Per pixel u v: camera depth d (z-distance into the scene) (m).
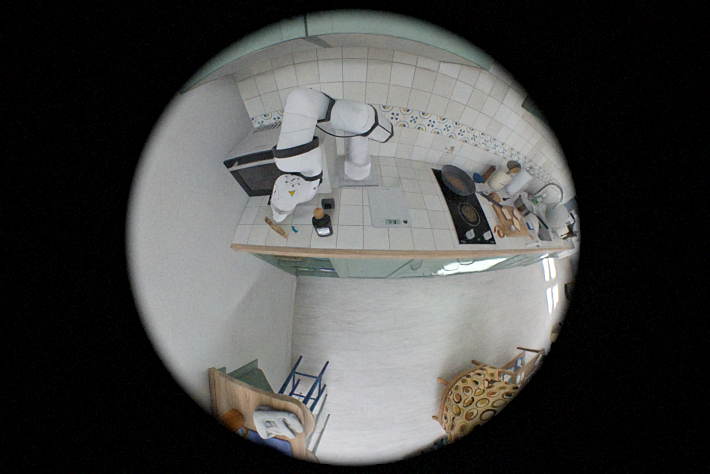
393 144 0.668
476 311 1.128
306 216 0.561
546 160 0.400
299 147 0.256
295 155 0.264
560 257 1.248
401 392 0.826
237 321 0.495
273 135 0.430
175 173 0.214
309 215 0.563
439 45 0.110
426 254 0.493
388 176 0.671
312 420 0.355
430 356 0.974
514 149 0.474
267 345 0.699
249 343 0.539
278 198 0.322
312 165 0.314
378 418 0.697
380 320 1.155
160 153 0.145
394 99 0.445
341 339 1.079
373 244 0.511
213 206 0.399
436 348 1.004
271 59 0.255
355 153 0.524
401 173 0.686
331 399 0.804
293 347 1.023
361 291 1.273
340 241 0.515
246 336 0.532
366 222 0.550
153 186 0.151
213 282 0.396
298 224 0.546
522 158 0.496
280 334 0.896
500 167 0.574
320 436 0.437
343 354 1.017
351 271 0.941
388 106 0.479
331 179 0.573
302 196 0.352
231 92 0.306
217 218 0.426
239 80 0.292
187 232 0.289
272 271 0.886
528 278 1.222
